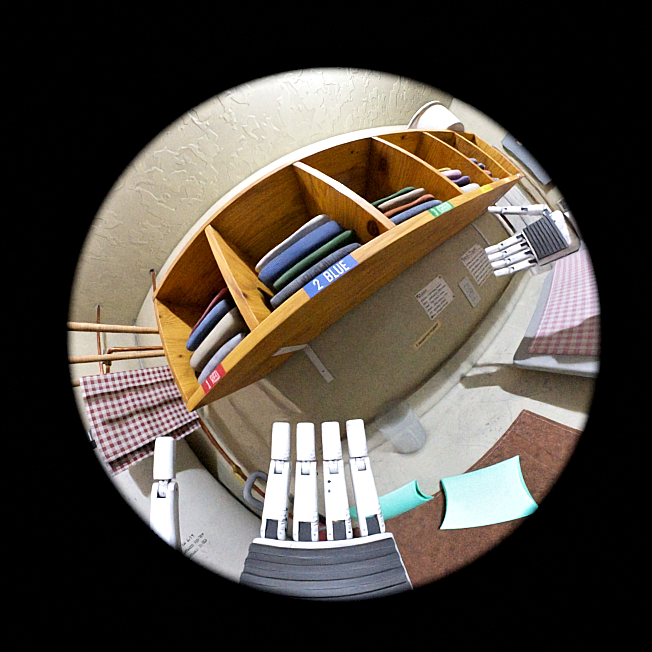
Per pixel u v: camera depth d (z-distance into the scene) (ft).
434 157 0.665
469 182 0.589
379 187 0.950
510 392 0.649
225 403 1.546
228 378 0.607
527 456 0.254
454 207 0.473
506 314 1.215
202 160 0.888
